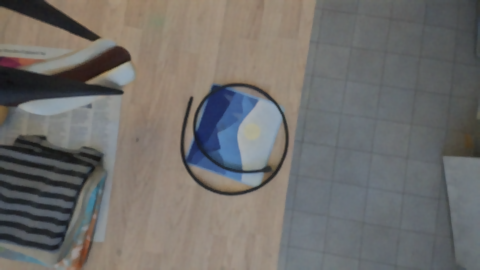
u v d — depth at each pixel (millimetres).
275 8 332
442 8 1268
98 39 197
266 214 315
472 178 1065
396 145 1224
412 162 1219
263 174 317
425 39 1257
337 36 1256
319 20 1260
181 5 331
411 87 1242
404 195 1209
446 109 1236
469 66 1250
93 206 301
